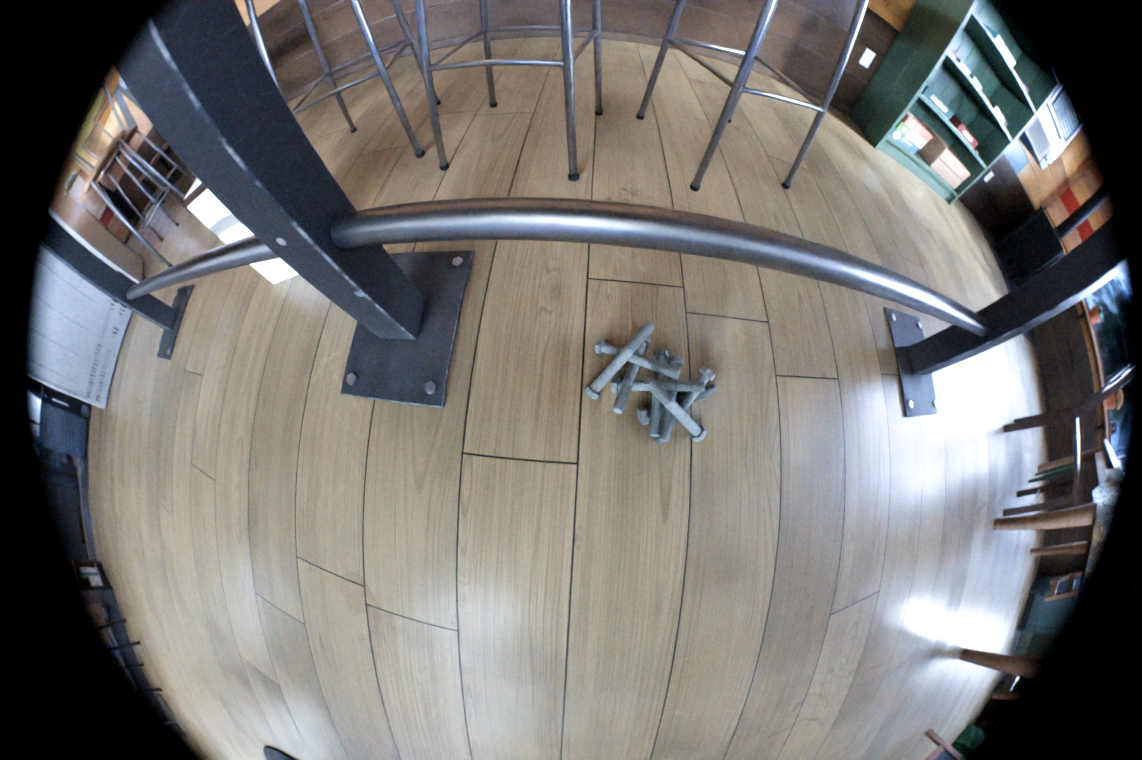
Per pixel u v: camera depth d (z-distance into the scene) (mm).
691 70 916
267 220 182
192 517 327
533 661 355
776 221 638
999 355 612
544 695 331
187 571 259
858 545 415
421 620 364
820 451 476
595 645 370
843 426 491
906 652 284
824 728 239
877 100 772
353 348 491
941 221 836
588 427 479
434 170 642
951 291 666
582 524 434
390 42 869
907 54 411
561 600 395
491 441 466
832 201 699
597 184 633
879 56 579
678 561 419
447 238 274
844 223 672
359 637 334
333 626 331
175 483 341
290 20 448
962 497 426
